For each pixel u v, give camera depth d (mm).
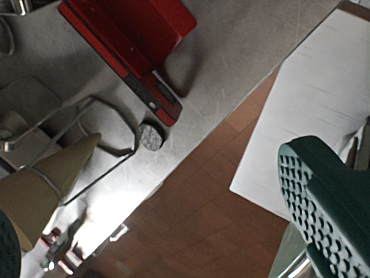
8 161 514
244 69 309
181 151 428
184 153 428
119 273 3763
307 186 80
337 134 494
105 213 667
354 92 443
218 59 316
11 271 98
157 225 2583
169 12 297
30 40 445
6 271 95
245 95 326
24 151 532
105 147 515
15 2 293
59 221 840
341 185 75
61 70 450
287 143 97
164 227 2545
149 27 321
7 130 432
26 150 535
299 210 96
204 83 342
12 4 295
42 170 382
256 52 293
